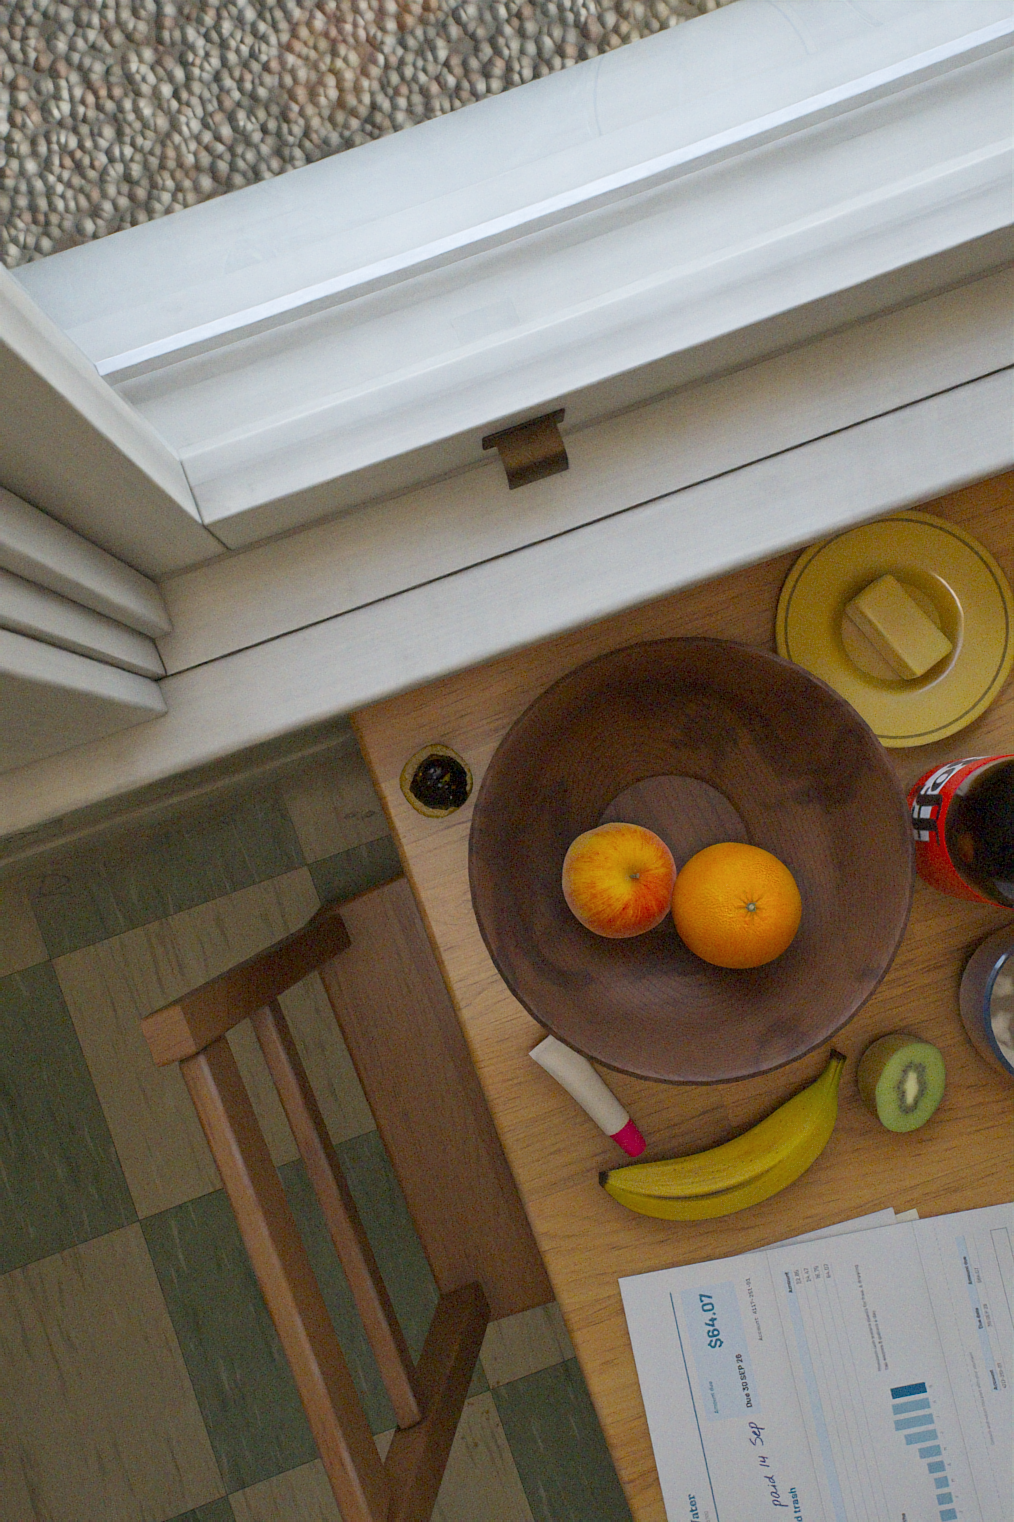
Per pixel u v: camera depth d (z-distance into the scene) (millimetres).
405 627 799
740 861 884
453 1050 1259
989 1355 953
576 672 867
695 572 800
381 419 727
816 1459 947
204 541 756
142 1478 1690
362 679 798
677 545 801
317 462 726
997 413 803
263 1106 1704
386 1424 1692
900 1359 951
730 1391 950
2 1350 1695
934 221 730
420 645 799
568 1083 939
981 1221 955
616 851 898
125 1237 1699
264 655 799
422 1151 1256
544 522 801
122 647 714
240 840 1714
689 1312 952
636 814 959
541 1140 958
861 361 804
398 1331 1038
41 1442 1692
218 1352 1695
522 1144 958
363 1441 898
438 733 968
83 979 1709
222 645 799
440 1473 986
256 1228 858
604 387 741
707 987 934
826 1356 950
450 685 969
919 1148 958
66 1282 1698
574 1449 1690
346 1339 1695
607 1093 942
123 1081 1705
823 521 801
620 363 727
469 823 966
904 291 779
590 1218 957
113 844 1714
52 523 608
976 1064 960
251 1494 1689
